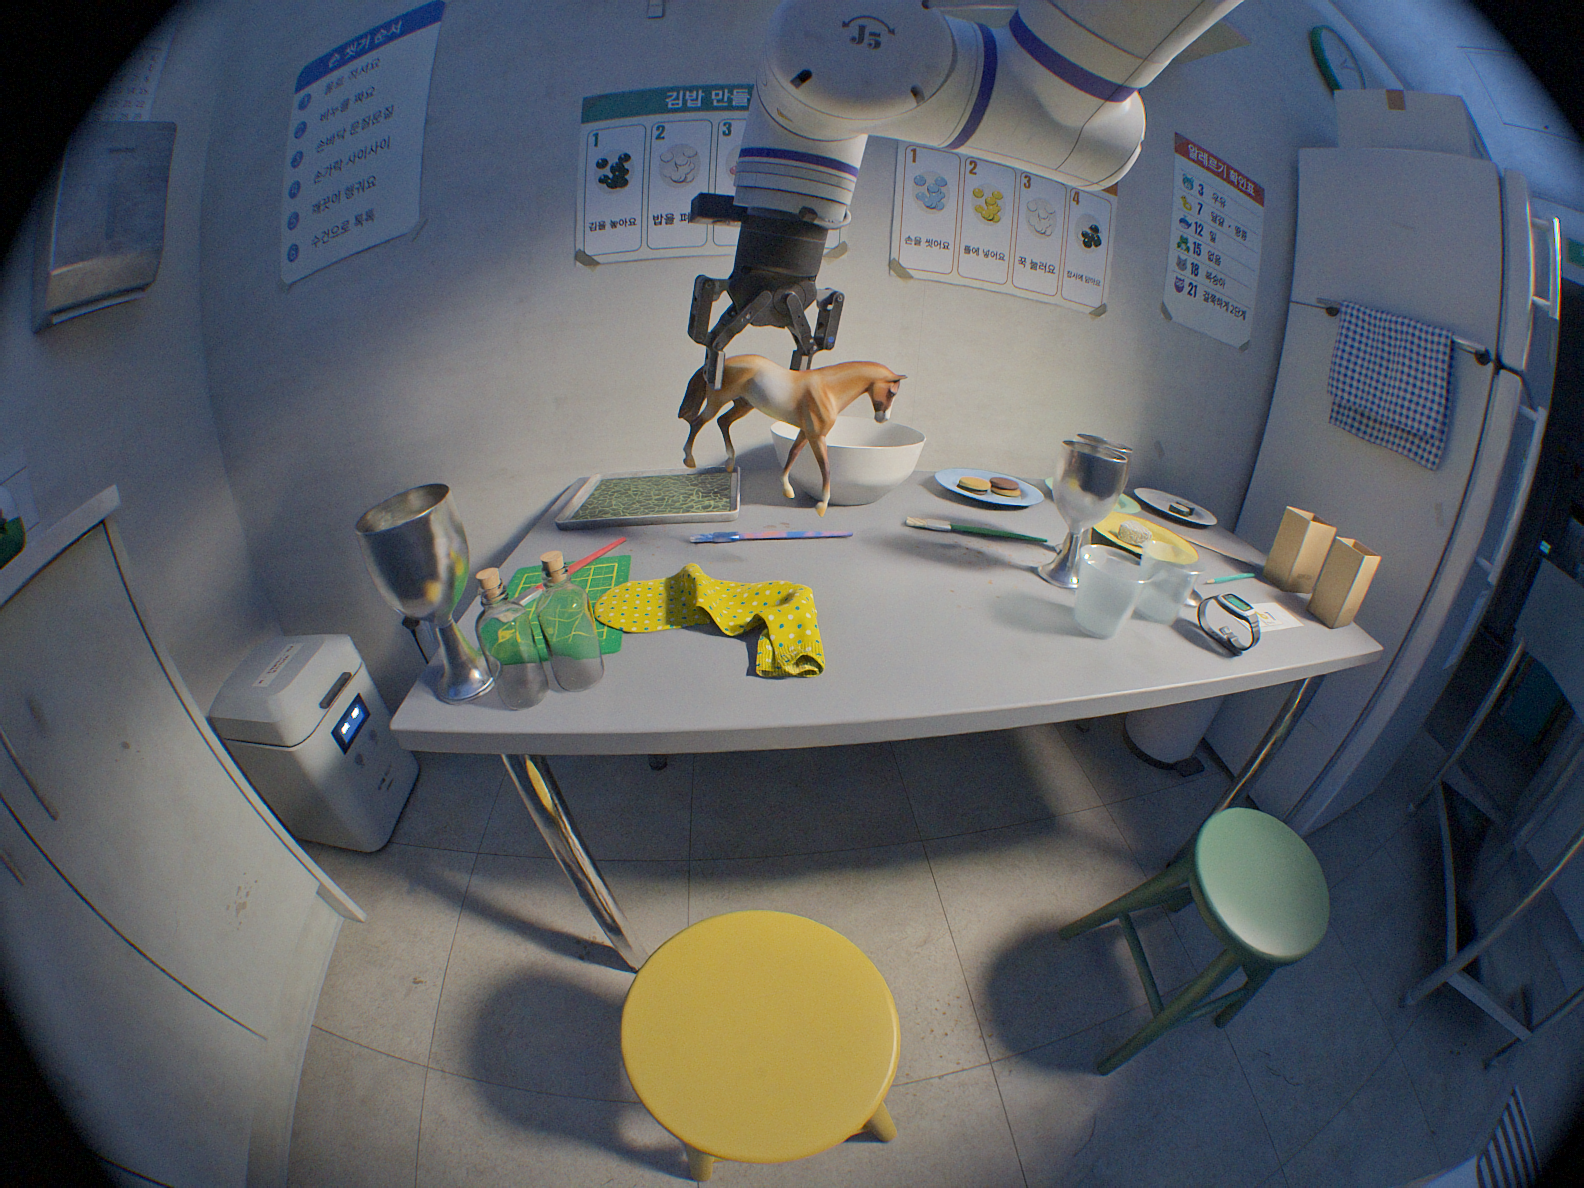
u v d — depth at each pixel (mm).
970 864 899
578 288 620
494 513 794
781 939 444
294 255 410
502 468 754
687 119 493
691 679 366
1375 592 619
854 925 792
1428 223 248
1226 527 1040
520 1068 502
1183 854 810
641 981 390
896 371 774
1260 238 624
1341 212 438
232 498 603
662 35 391
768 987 402
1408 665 540
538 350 661
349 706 708
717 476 760
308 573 755
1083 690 375
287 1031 343
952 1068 575
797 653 374
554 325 644
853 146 280
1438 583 466
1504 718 1094
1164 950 702
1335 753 720
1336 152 360
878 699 359
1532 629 406
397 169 405
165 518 405
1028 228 644
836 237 638
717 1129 281
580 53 381
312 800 627
